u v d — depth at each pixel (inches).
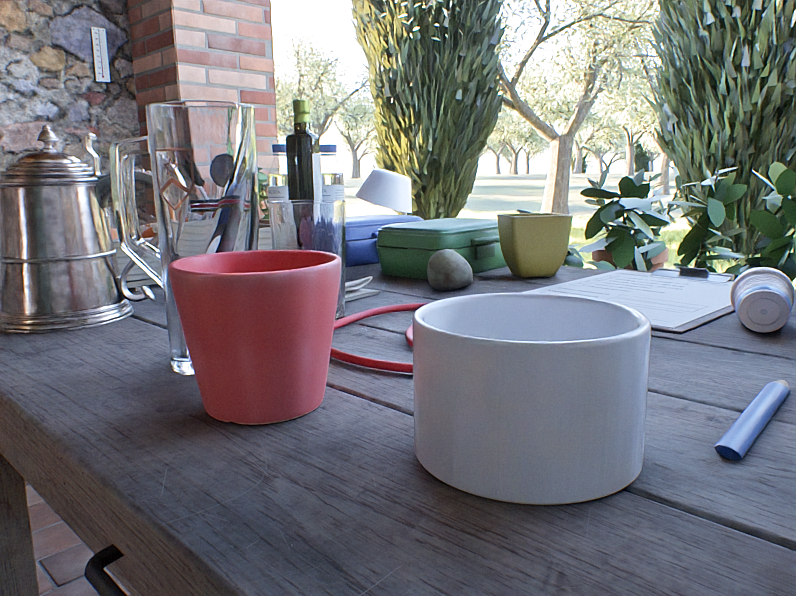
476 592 8.89
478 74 331.20
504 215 35.27
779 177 42.72
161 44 97.86
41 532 64.41
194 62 97.18
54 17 97.43
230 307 13.85
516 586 9.01
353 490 11.84
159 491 11.92
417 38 320.83
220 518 10.94
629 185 48.52
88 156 103.05
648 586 8.96
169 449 13.77
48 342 23.08
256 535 10.40
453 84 325.92
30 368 19.91
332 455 13.34
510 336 15.16
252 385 14.55
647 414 15.29
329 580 9.21
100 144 104.11
